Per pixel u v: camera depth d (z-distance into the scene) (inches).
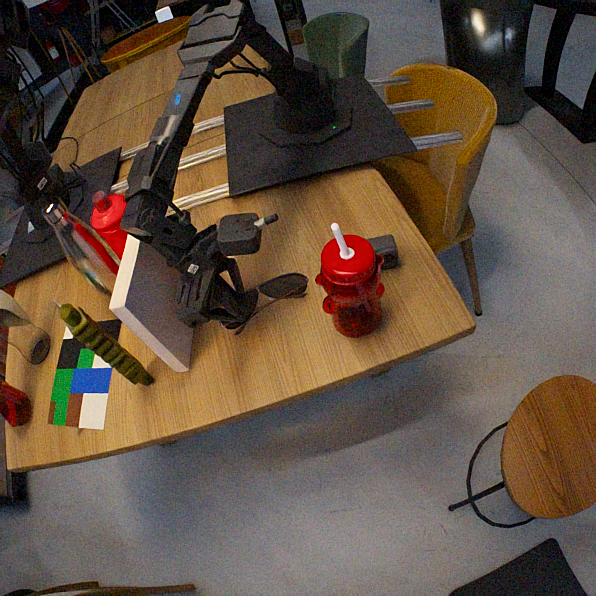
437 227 40.63
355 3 144.74
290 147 31.97
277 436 50.97
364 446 48.09
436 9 131.41
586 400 26.28
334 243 19.04
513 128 75.02
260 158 31.99
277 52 24.71
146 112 45.15
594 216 58.46
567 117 75.01
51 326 28.54
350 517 43.52
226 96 42.13
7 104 15.69
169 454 52.09
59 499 49.83
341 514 43.95
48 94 182.71
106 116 48.66
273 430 51.52
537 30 110.93
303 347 23.35
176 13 121.32
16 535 46.47
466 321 22.10
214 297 20.30
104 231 22.12
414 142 30.04
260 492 47.27
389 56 101.72
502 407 46.51
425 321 22.66
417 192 43.65
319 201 29.38
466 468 43.58
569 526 34.38
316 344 23.29
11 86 13.93
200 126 37.89
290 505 45.71
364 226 27.28
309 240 27.54
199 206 31.86
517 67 61.52
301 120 31.14
